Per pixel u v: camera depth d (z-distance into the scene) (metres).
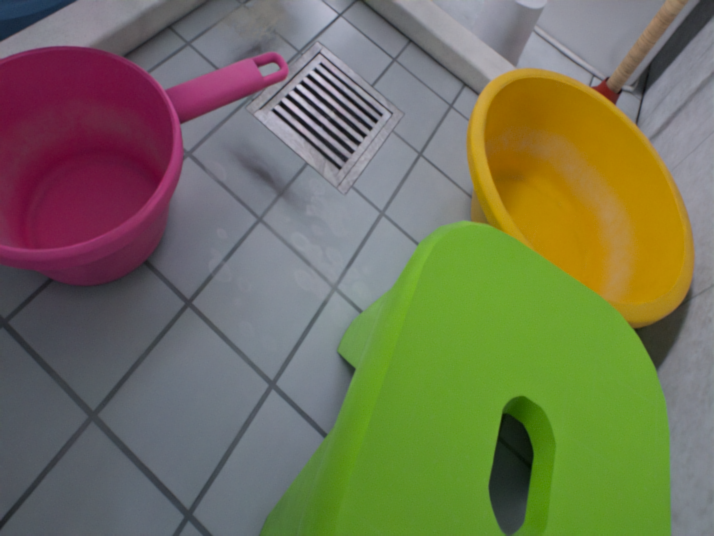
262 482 0.315
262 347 0.357
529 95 0.463
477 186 0.369
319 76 0.537
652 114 0.763
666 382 0.380
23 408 0.296
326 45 0.542
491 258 0.240
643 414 0.222
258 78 0.367
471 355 0.212
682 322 0.400
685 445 0.325
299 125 0.475
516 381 0.213
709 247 0.419
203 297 0.362
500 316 0.226
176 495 0.298
